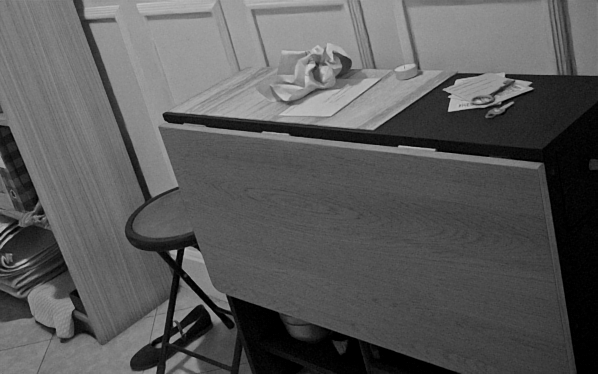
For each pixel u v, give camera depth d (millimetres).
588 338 1229
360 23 1580
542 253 1130
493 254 1196
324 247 1479
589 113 1147
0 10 2094
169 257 2104
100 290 2381
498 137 1144
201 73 2024
